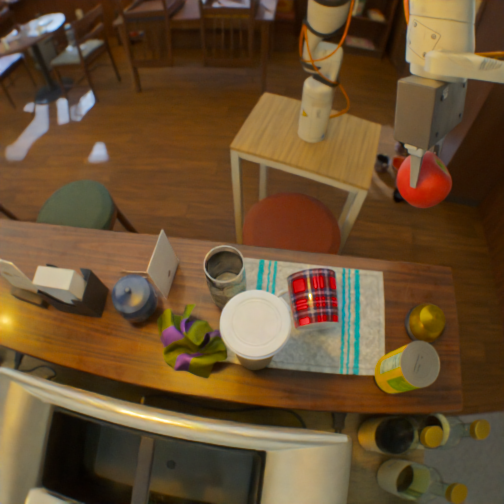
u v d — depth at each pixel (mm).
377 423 552
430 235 1922
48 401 311
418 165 334
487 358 1538
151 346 582
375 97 2589
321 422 659
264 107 1122
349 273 652
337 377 558
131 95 2585
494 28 1140
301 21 2939
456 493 340
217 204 2012
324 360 570
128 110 2480
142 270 656
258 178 2113
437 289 638
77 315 606
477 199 1965
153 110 2467
